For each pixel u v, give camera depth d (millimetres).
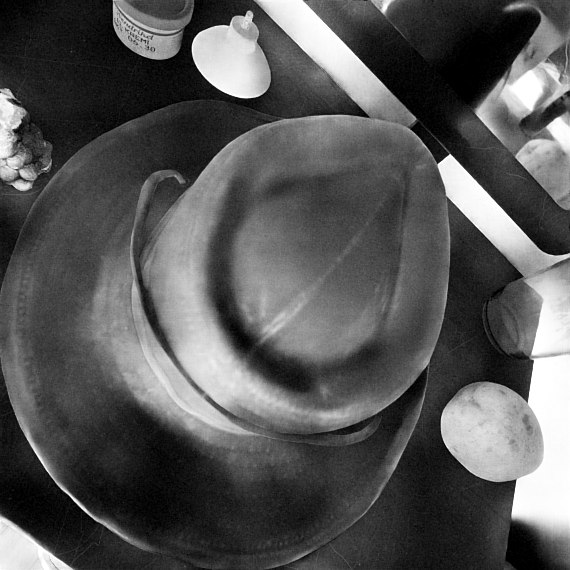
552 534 983
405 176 225
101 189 245
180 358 170
